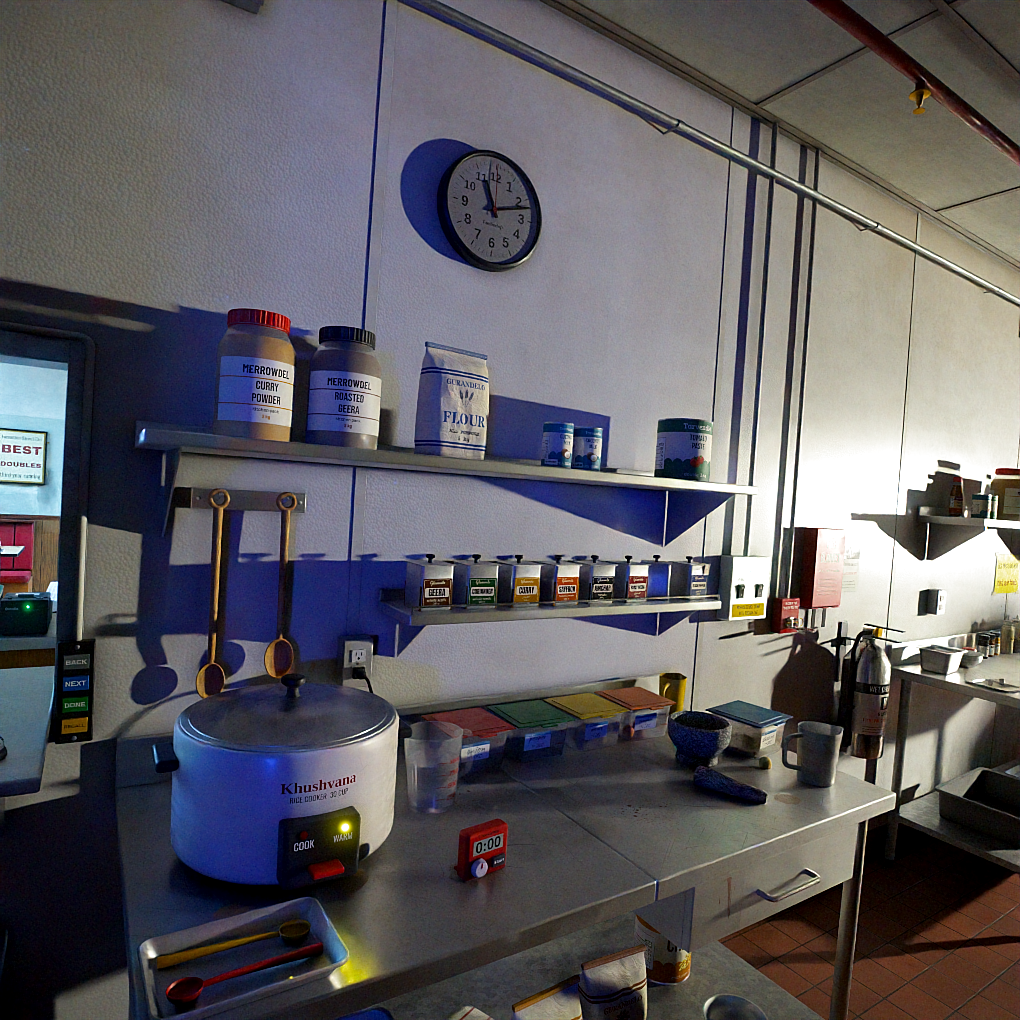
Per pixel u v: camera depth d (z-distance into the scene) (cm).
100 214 128.6
